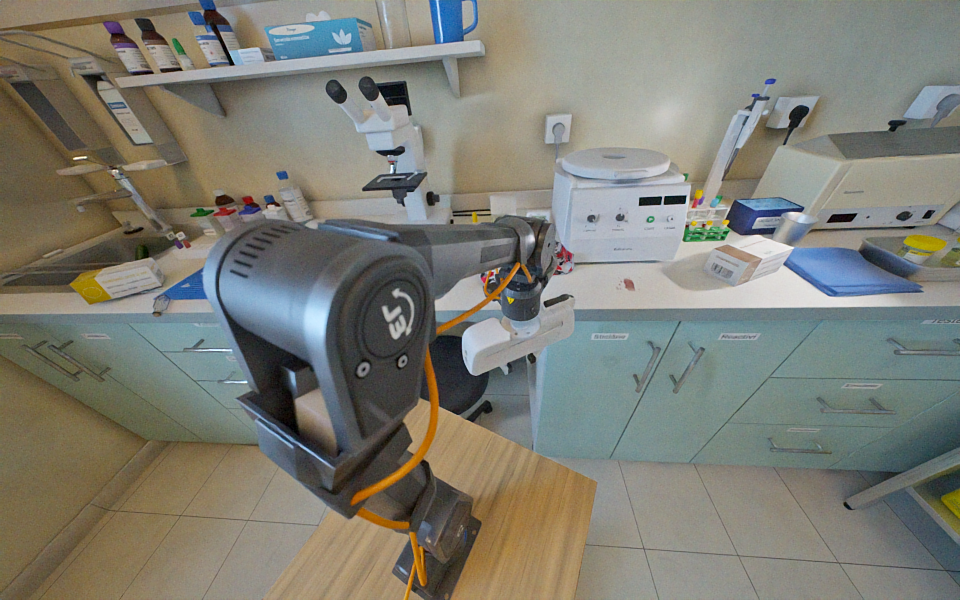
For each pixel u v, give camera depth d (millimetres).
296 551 1040
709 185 920
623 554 970
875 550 933
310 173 1058
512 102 879
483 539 384
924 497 840
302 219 1077
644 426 936
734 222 810
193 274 839
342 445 122
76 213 1114
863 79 789
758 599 868
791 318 576
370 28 741
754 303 576
